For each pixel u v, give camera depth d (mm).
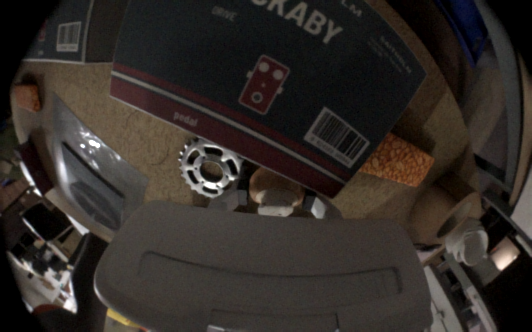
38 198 739
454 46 191
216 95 51
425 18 175
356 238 80
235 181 131
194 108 54
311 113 56
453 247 183
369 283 60
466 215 131
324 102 53
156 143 124
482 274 967
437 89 90
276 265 66
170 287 51
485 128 755
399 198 167
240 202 131
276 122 58
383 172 127
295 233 82
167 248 65
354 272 63
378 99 51
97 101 92
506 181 150
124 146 122
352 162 68
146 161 134
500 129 709
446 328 560
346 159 67
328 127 59
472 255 157
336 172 71
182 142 125
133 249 58
